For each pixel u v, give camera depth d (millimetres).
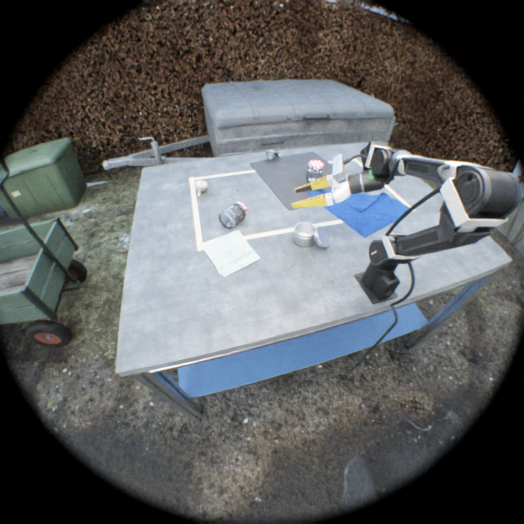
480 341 1294
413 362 1238
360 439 999
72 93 2078
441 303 1494
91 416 1038
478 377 1145
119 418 1046
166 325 567
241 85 1958
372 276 605
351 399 1124
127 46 1925
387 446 968
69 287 1283
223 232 797
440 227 369
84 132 2555
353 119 1695
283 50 2360
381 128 1798
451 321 1400
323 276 671
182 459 945
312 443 997
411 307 1216
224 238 761
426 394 1117
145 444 977
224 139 1586
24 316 1018
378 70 2652
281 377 1205
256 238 777
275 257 720
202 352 523
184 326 566
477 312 1435
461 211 303
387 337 1106
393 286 578
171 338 544
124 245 1861
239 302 612
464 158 2393
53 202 2111
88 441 954
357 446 979
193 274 674
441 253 734
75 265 1466
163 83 2501
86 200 2312
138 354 516
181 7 1811
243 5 2106
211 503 826
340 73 2600
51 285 1109
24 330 1325
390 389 1147
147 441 987
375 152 545
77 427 991
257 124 1568
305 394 1146
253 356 1052
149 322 571
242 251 725
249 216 857
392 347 1296
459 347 1280
